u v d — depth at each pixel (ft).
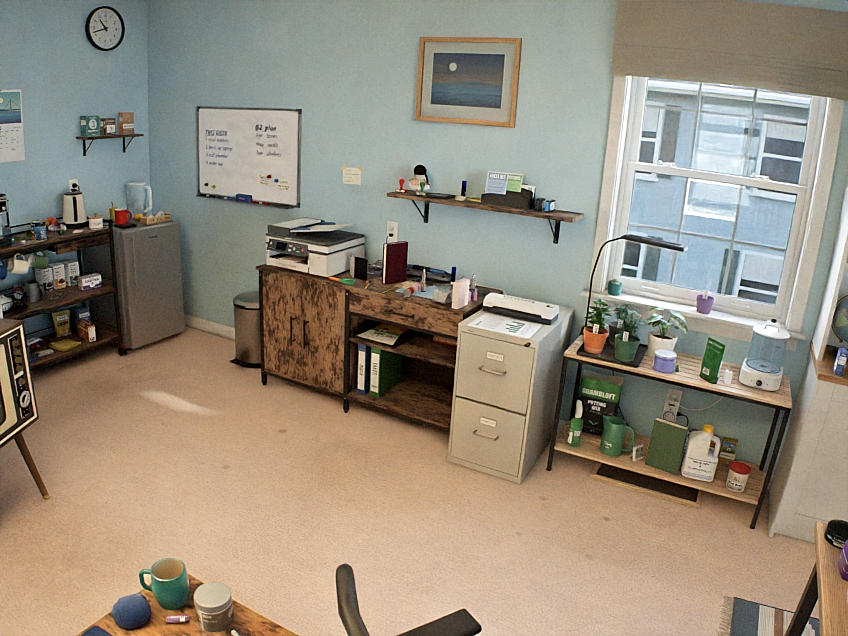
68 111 12.303
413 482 9.457
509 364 9.096
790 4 7.710
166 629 4.068
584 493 9.379
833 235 8.245
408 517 8.618
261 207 13.166
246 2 12.035
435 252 11.450
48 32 11.394
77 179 12.885
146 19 13.434
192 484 8.963
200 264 14.519
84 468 9.049
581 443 9.937
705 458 8.843
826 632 3.547
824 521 7.873
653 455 9.264
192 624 4.146
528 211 9.745
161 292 13.648
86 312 13.191
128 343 13.333
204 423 10.718
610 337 9.668
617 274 10.260
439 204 11.164
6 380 7.234
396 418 11.387
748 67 8.112
